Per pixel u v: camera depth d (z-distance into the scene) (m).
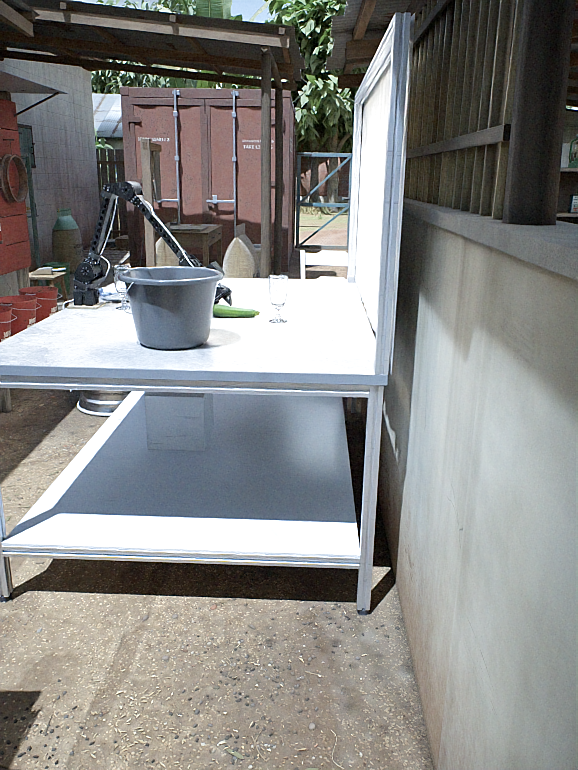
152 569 2.513
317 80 25.412
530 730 0.991
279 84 7.949
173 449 3.006
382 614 2.278
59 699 1.887
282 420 3.395
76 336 2.406
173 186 9.957
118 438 3.129
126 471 2.785
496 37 1.399
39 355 2.149
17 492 3.097
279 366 2.072
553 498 0.922
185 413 2.951
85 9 5.934
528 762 0.996
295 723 1.818
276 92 8.304
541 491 0.969
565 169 4.860
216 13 16.108
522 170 1.221
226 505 2.513
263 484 2.689
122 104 9.658
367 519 2.171
